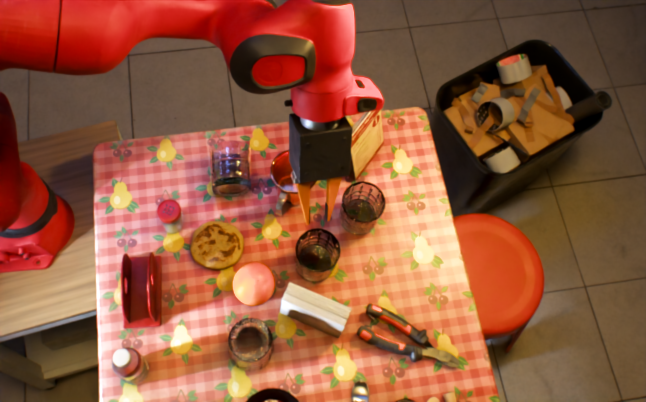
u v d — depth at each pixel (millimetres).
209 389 1262
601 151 2356
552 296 2134
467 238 1729
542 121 1841
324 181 1446
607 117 2414
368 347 1307
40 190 1300
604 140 2374
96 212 1394
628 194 2293
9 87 2349
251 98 2376
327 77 968
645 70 2505
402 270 1374
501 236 1735
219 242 1363
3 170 1127
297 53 916
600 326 2102
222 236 1369
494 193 1934
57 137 1561
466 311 1345
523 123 1831
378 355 1302
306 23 921
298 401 1211
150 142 1465
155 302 1306
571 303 2128
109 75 2387
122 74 2392
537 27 2562
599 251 2203
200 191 1424
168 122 2322
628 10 2616
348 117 1513
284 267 1365
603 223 2245
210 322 1313
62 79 2372
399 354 1305
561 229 2229
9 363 1578
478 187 1871
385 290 1355
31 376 1749
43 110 2318
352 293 1349
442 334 1324
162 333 1300
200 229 1376
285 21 920
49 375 1836
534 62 2000
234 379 1271
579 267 2178
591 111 1790
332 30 928
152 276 1292
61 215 1423
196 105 2355
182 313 1317
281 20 920
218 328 1309
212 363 1281
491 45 2518
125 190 1416
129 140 1465
